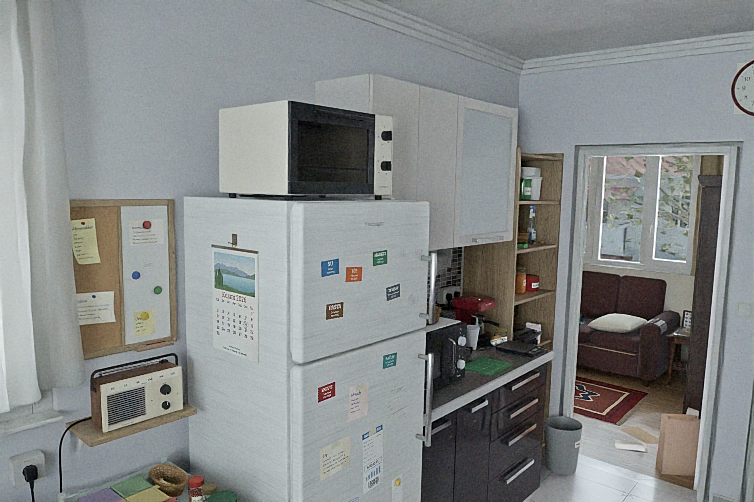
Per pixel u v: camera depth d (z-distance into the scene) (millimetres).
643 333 5017
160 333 1926
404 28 2747
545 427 3548
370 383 1804
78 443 1752
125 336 1832
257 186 1686
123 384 1680
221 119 1784
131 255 1824
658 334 4953
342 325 1681
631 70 3252
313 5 2323
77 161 1679
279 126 1600
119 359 1832
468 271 3363
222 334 1806
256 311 1677
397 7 2603
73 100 1654
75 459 1749
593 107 3413
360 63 2565
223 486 1881
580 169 3495
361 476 1812
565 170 3559
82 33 1655
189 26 1914
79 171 1686
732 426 3036
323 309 1615
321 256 1590
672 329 5311
